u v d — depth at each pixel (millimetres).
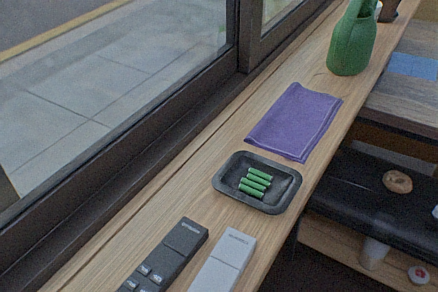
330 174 1276
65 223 547
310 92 825
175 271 488
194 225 539
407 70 1240
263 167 639
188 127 715
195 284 473
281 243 556
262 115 771
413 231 1101
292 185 597
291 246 1451
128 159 629
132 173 624
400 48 1358
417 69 1244
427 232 1098
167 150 666
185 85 709
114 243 543
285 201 572
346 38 780
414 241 1086
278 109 771
